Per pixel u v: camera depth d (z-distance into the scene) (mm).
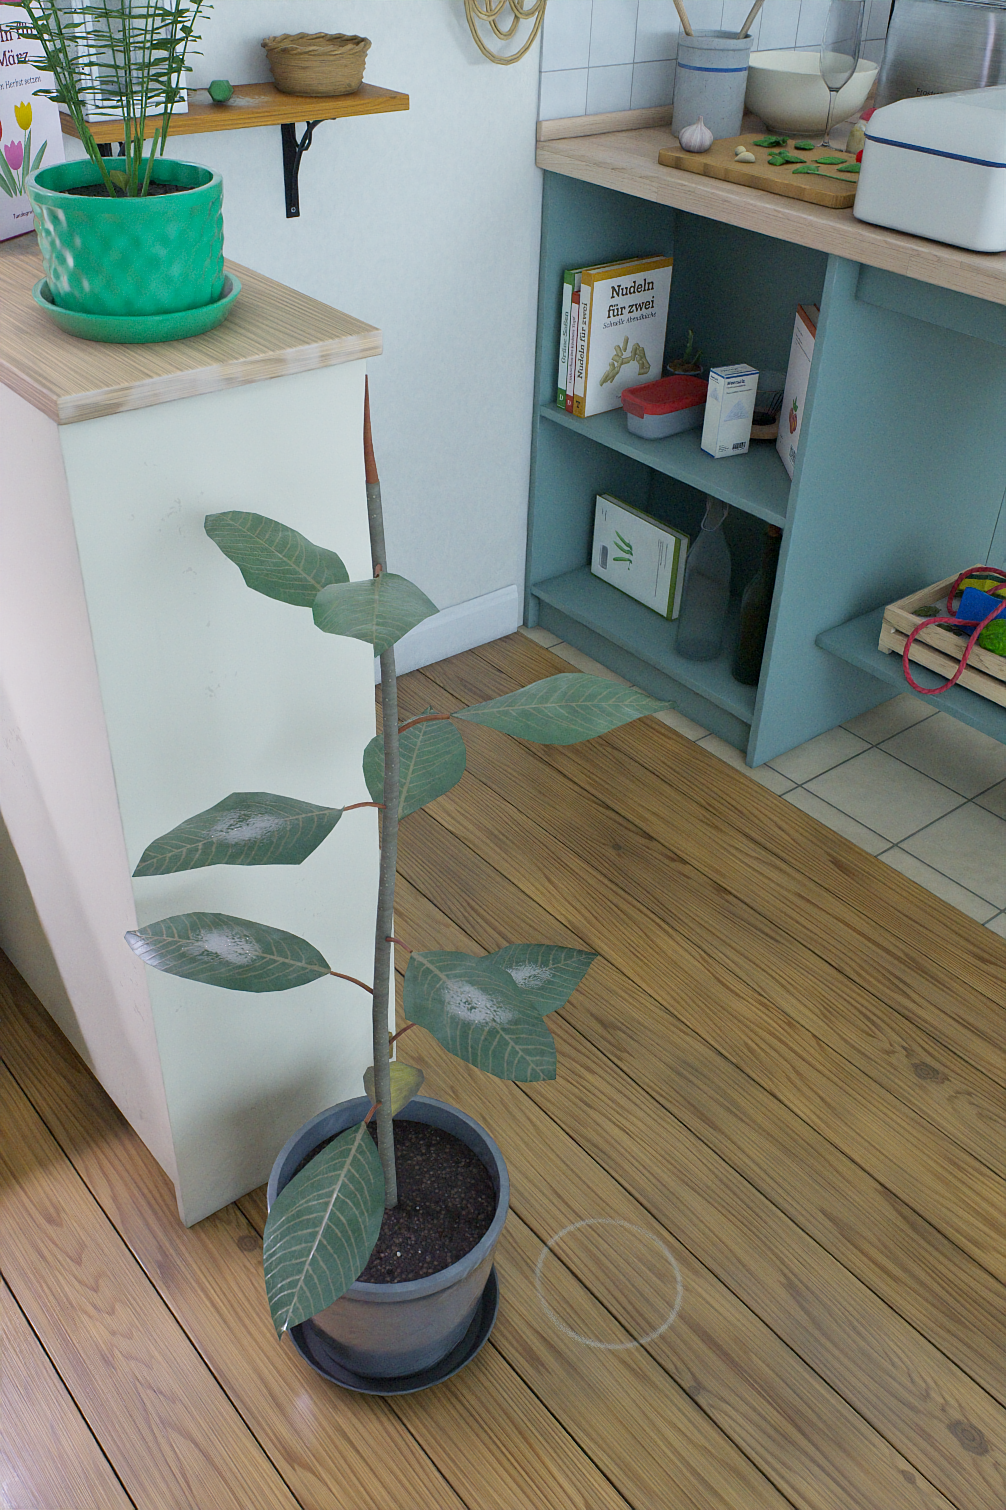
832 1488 1344
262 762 1300
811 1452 1373
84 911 1436
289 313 1173
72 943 1524
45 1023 1814
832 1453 1373
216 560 1158
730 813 2243
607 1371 1437
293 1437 1368
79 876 1403
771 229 1904
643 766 2347
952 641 2118
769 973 1937
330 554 1071
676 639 2510
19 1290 1492
